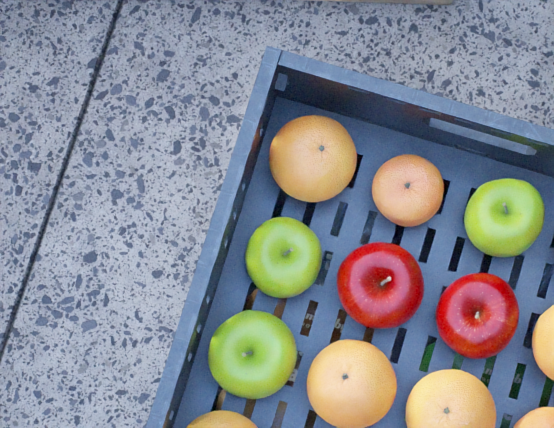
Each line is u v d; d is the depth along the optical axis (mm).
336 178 1391
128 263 1820
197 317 1331
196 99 1854
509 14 1874
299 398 1416
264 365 1357
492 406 1363
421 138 1457
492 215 1393
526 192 1395
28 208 1831
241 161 1344
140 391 1795
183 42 1866
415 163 1409
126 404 1793
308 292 1432
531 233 1394
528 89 1858
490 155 1442
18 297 1816
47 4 1873
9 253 1822
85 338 1805
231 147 1844
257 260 1385
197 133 1847
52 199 1837
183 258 1822
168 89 1856
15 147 1843
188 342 1317
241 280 1434
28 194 1834
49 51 1863
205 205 1832
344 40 1867
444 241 1441
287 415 1413
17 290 1814
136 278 1817
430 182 1404
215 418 1355
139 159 1841
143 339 1805
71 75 1859
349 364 1353
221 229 1333
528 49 1866
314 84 1387
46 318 1809
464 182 1451
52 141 1845
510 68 1862
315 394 1361
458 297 1376
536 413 1377
